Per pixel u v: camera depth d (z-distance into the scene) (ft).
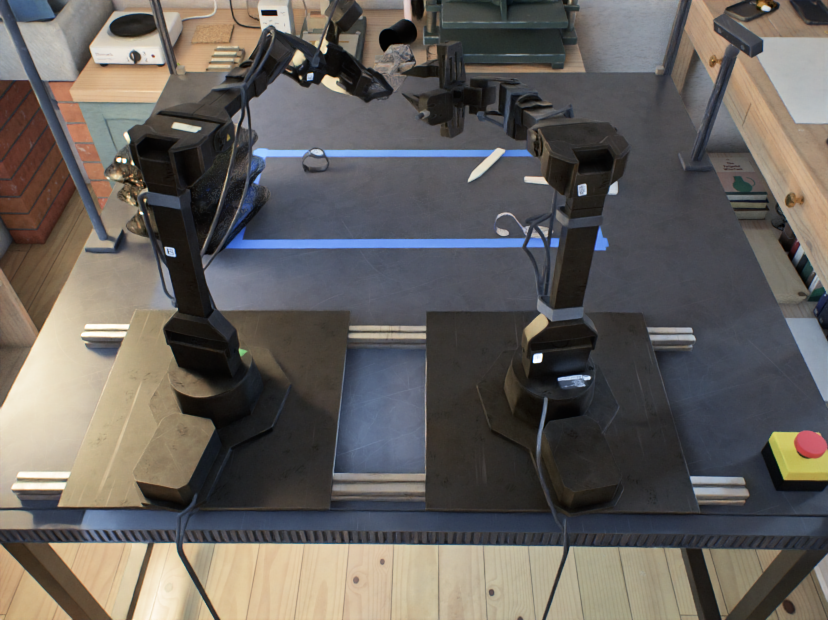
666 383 3.878
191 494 3.202
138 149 2.716
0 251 8.689
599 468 3.180
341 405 3.786
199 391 3.372
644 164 5.285
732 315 4.225
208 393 3.363
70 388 3.874
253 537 3.375
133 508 3.261
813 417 3.722
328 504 3.258
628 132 5.582
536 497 3.277
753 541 3.355
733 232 4.745
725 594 5.848
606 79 6.152
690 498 3.272
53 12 7.890
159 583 5.930
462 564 6.024
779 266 7.360
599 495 3.170
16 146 8.273
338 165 5.297
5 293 6.723
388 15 7.810
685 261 4.552
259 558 6.071
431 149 5.436
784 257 7.455
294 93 6.018
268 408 3.593
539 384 3.390
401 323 4.192
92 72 6.954
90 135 7.727
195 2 7.931
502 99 3.610
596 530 3.303
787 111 5.427
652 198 5.003
